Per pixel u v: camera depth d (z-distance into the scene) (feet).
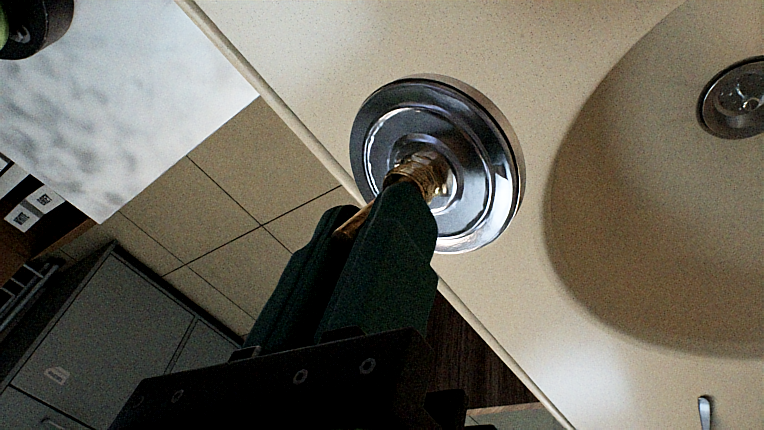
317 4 1.065
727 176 1.772
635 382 1.809
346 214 0.619
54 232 5.707
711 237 1.879
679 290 1.801
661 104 1.635
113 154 2.291
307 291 0.509
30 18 1.715
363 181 0.768
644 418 1.964
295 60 1.161
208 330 7.033
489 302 1.631
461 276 1.568
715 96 1.639
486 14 1.024
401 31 1.076
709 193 1.827
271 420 0.326
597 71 1.068
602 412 1.980
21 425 4.881
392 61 1.126
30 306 6.766
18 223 5.203
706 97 1.591
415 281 0.510
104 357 5.757
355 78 1.168
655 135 1.711
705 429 1.895
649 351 1.677
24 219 5.142
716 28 1.451
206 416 0.369
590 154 1.769
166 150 2.225
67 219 5.818
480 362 2.567
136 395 0.455
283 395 0.339
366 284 0.448
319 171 5.133
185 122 2.104
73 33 1.899
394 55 1.115
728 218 1.864
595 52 1.041
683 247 1.887
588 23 1.004
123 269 6.337
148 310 6.411
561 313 1.614
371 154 0.733
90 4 1.808
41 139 2.298
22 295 6.504
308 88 1.205
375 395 0.293
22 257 5.361
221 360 7.025
